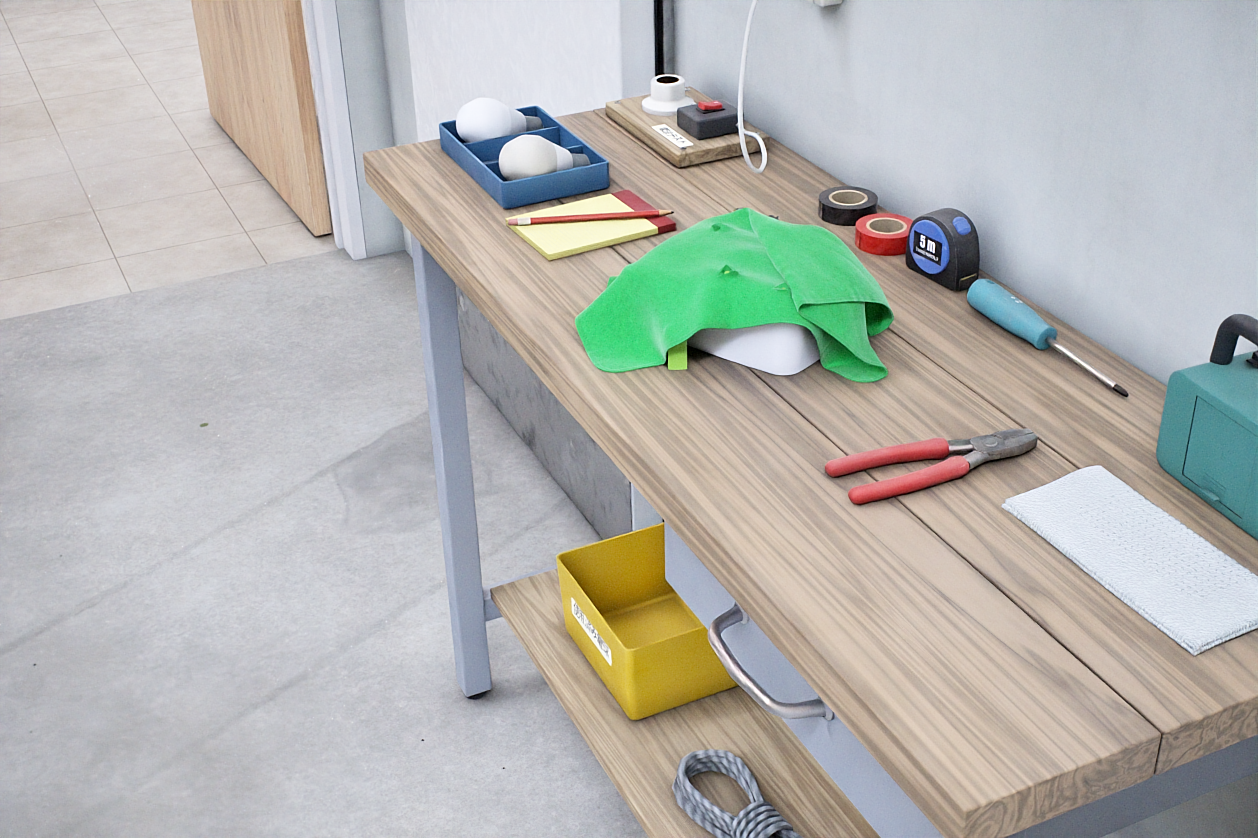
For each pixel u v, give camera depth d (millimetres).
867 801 1141
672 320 1373
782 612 1093
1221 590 1089
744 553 1152
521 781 2109
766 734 1902
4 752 2185
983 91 1487
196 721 2229
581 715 1940
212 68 4182
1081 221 1402
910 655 1048
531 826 2038
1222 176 1235
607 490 2484
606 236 1620
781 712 1157
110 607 2462
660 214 1655
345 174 3433
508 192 1695
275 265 3526
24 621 2437
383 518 2653
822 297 1345
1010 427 1293
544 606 2129
